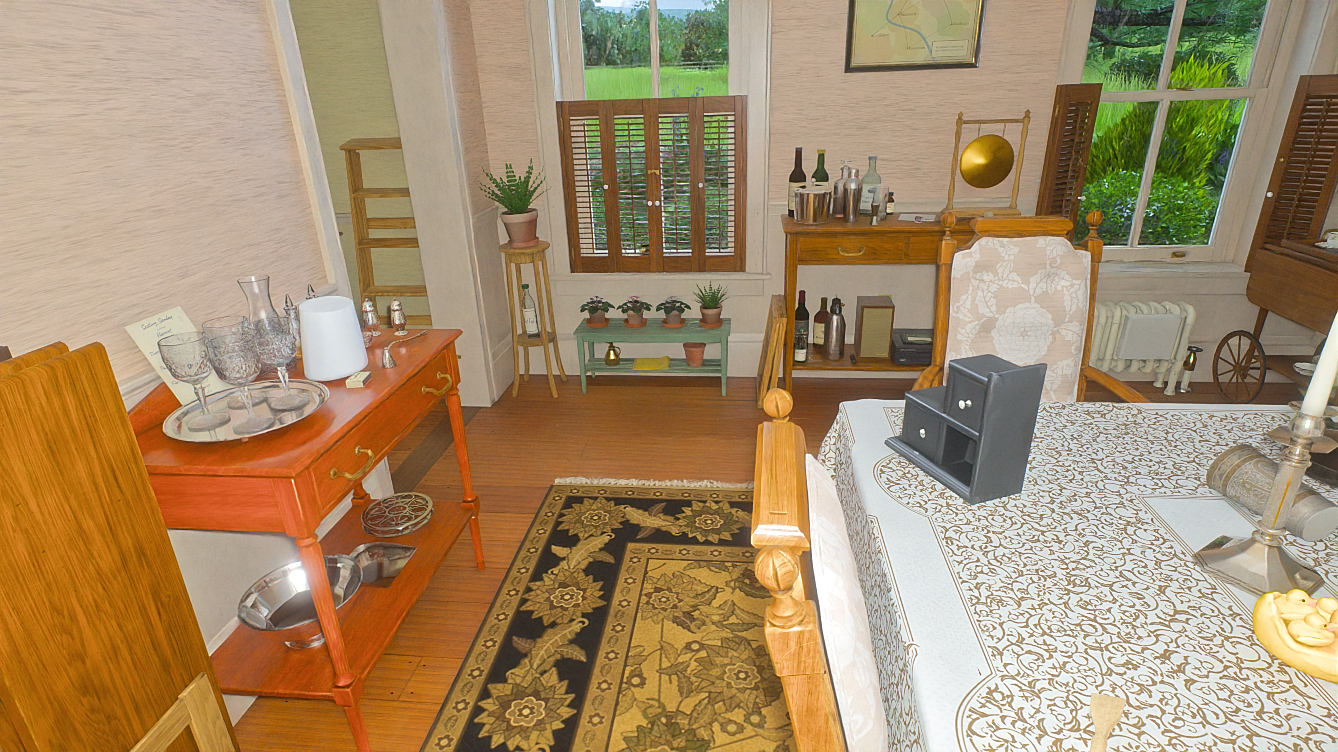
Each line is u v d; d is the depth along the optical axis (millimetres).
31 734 1015
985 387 1106
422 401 1799
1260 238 3084
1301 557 1006
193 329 1579
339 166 3493
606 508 2543
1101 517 1110
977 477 1129
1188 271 3228
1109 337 3228
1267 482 1069
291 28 1920
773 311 3211
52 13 1280
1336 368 854
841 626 661
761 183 3292
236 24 1732
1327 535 1038
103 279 1384
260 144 1820
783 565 596
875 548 1071
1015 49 2988
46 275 1273
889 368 3199
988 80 3043
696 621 1992
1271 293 2894
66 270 1310
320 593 1394
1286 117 3019
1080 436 1359
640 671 1828
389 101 3346
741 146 3233
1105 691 799
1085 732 750
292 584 1724
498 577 2215
